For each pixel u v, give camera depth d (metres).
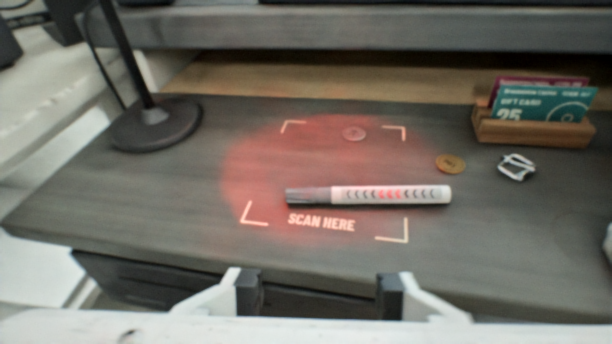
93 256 0.313
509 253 0.247
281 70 0.524
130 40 0.426
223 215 0.298
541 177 0.304
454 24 0.335
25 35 0.598
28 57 0.502
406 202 0.286
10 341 0.087
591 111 0.379
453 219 0.275
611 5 0.296
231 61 0.568
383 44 0.363
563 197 0.284
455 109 0.402
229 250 0.268
